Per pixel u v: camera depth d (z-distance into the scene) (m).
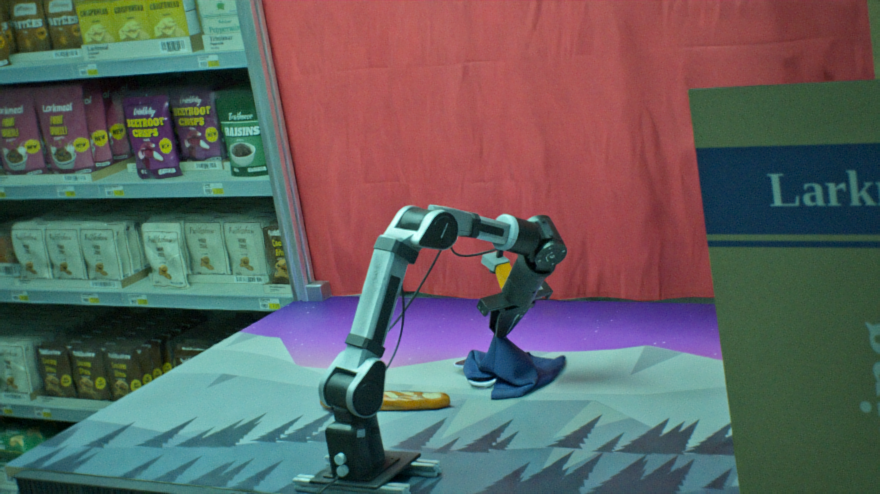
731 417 1.959
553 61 3.300
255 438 2.963
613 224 3.330
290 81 3.632
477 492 2.579
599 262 3.385
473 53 3.390
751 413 1.944
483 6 3.343
